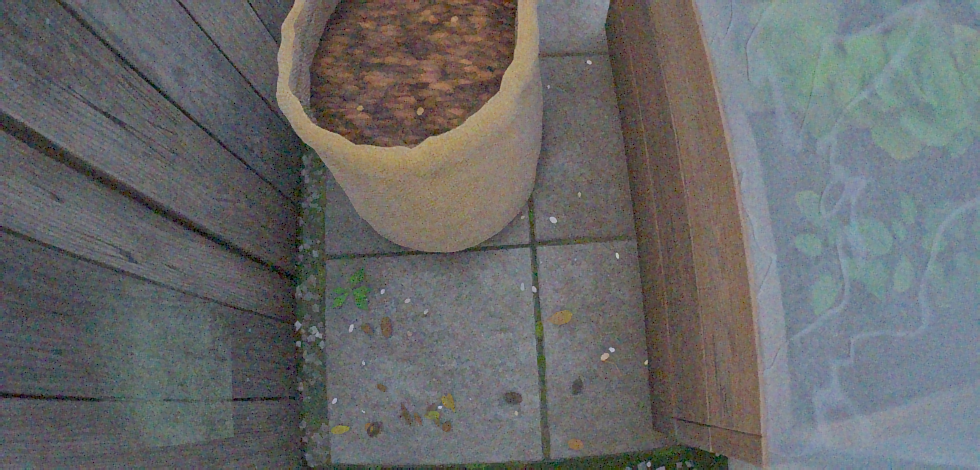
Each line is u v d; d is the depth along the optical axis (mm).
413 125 786
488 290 1091
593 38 1194
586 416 1023
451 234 923
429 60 806
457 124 773
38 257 412
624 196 1111
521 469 1017
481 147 729
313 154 1186
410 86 800
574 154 1138
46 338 413
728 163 572
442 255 1112
